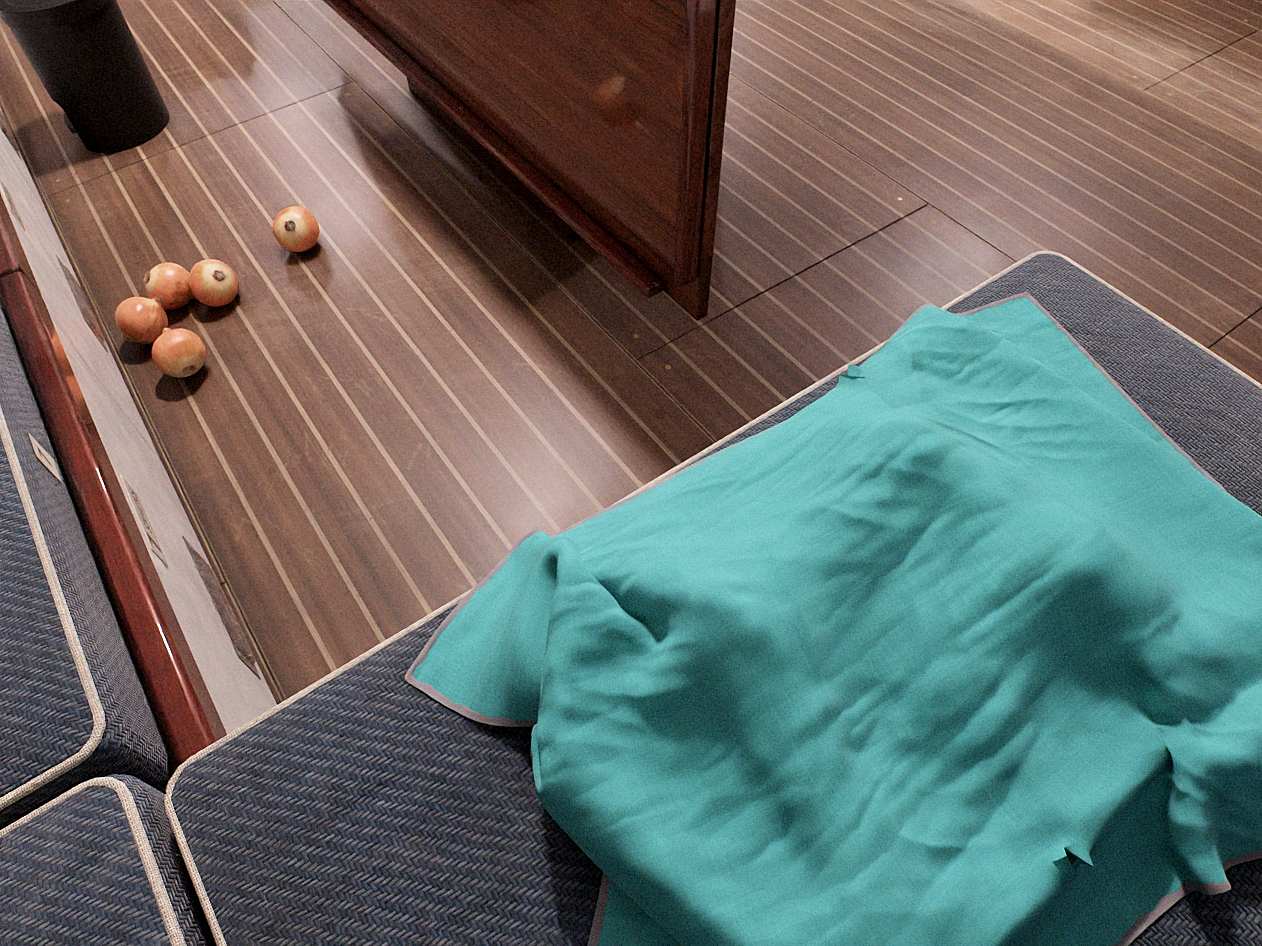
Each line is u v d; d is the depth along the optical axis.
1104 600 0.429
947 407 0.545
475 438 1.182
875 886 0.357
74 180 1.573
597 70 1.003
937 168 1.524
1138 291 1.326
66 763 0.471
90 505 0.660
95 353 1.062
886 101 1.656
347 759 0.464
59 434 0.704
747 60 1.757
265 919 0.418
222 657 0.764
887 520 0.453
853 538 0.442
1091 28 1.817
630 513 0.542
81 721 0.484
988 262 1.372
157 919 0.421
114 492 0.681
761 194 1.489
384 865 0.432
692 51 0.795
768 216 1.452
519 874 0.428
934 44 1.783
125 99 1.565
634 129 1.000
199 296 1.311
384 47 1.512
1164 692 0.420
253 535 1.097
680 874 0.381
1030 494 0.469
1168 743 0.413
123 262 1.427
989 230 1.419
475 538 1.086
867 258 1.383
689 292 1.084
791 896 0.367
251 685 0.823
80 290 1.227
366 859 0.433
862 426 0.484
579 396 1.222
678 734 0.415
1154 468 0.518
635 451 1.162
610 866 0.399
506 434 1.185
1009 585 0.435
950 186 1.492
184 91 1.748
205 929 0.442
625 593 0.451
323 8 1.945
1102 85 1.680
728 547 0.449
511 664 0.461
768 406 1.203
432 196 1.508
